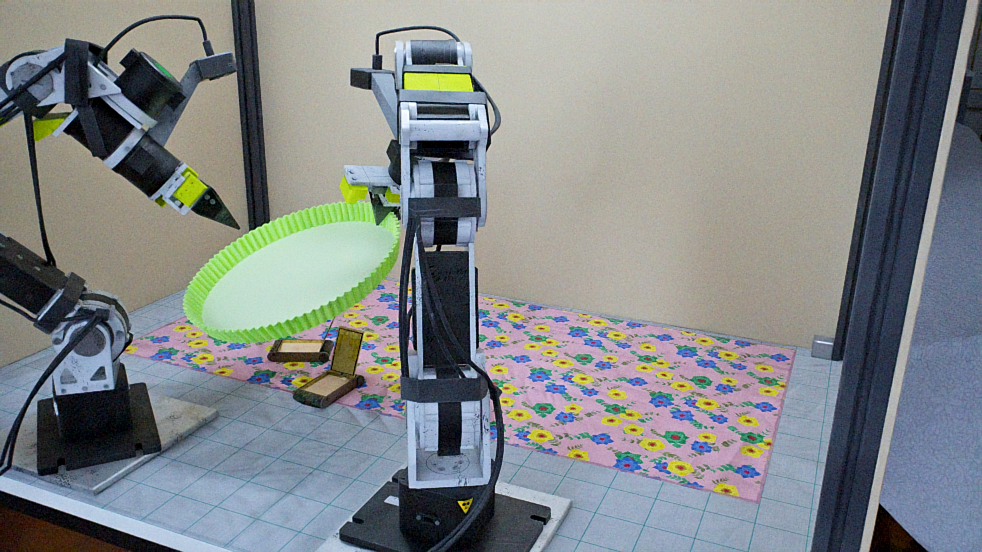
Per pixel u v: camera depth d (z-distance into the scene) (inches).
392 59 57.59
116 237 53.62
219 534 33.87
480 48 54.89
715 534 34.59
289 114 62.19
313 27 59.23
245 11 59.69
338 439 41.00
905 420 67.31
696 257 53.47
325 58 59.60
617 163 53.63
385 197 40.64
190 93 37.84
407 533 32.87
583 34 52.02
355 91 59.46
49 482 37.03
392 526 33.41
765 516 35.84
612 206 54.62
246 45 60.44
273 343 51.38
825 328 51.65
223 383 46.31
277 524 34.57
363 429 41.96
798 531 34.90
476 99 31.52
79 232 50.97
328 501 36.16
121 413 39.52
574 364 49.50
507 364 49.29
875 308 21.05
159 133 37.38
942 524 70.12
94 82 34.51
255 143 62.82
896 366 21.03
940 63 18.69
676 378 48.07
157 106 36.34
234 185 63.16
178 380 46.53
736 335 53.98
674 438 41.73
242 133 62.91
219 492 36.60
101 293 39.39
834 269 50.40
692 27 49.42
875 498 22.24
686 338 53.51
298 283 41.17
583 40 52.13
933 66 18.78
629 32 50.91
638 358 50.51
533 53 53.62
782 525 35.27
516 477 38.22
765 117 49.34
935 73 18.79
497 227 58.31
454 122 30.43
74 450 38.16
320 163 62.42
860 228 48.02
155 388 45.58
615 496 36.98
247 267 44.09
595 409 44.38
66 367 37.90
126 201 53.93
